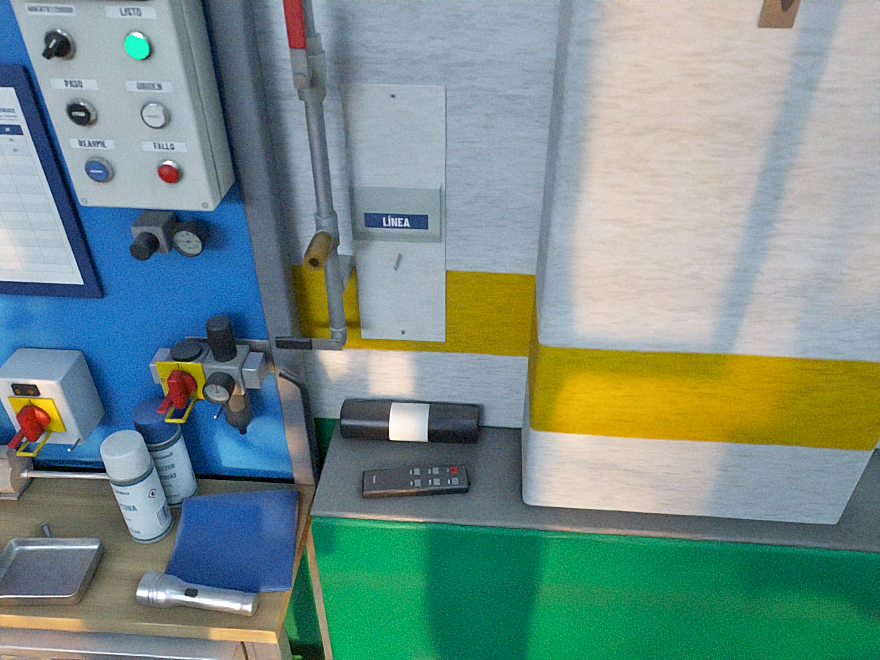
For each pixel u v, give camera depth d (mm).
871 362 857
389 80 861
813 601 1072
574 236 786
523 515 1039
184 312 1029
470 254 995
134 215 940
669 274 806
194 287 1001
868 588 1044
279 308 1000
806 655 1155
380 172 928
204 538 1118
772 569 1036
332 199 876
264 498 1162
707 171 731
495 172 920
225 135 855
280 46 847
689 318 839
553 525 1026
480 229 970
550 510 1047
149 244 886
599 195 755
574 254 800
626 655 1197
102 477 1185
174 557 1090
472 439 1124
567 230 783
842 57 658
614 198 756
